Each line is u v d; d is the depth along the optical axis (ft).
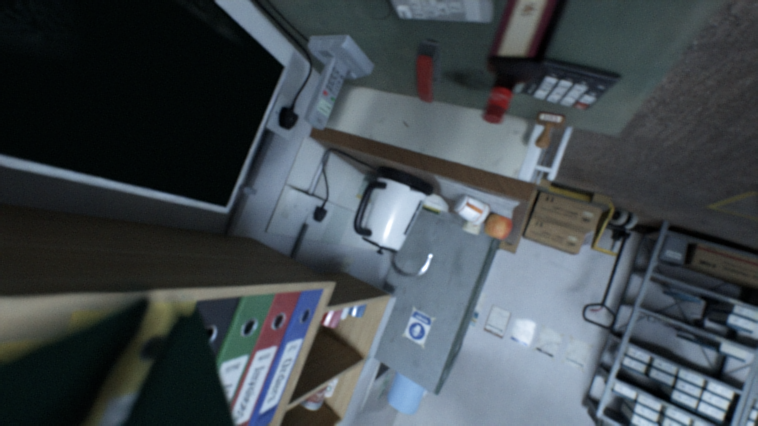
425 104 2.633
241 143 1.743
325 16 1.939
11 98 0.974
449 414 12.989
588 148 7.633
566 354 11.894
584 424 11.312
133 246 1.566
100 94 1.155
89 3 1.055
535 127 2.273
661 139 6.150
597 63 1.459
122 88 1.206
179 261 1.609
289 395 2.430
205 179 1.625
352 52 2.096
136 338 0.170
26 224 1.340
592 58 1.441
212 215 2.465
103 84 1.153
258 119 1.789
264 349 1.998
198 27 1.367
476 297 6.281
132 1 1.149
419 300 6.049
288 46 1.811
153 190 1.423
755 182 6.336
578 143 7.583
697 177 7.001
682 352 10.704
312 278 2.308
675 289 11.078
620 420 10.316
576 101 1.729
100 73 1.136
